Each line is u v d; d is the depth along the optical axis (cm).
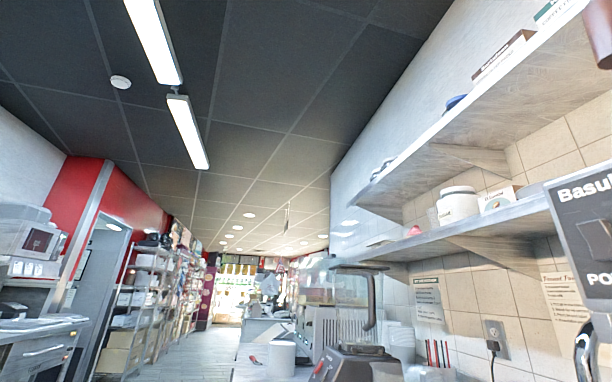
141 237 433.9
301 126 239.0
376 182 121.9
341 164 294.0
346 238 246.2
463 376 95.7
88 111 231.7
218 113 226.7
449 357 106.7
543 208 48.7
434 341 99.3
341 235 261.8
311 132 247.2
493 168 90.6
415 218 142.1
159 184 389.4
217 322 980.7
